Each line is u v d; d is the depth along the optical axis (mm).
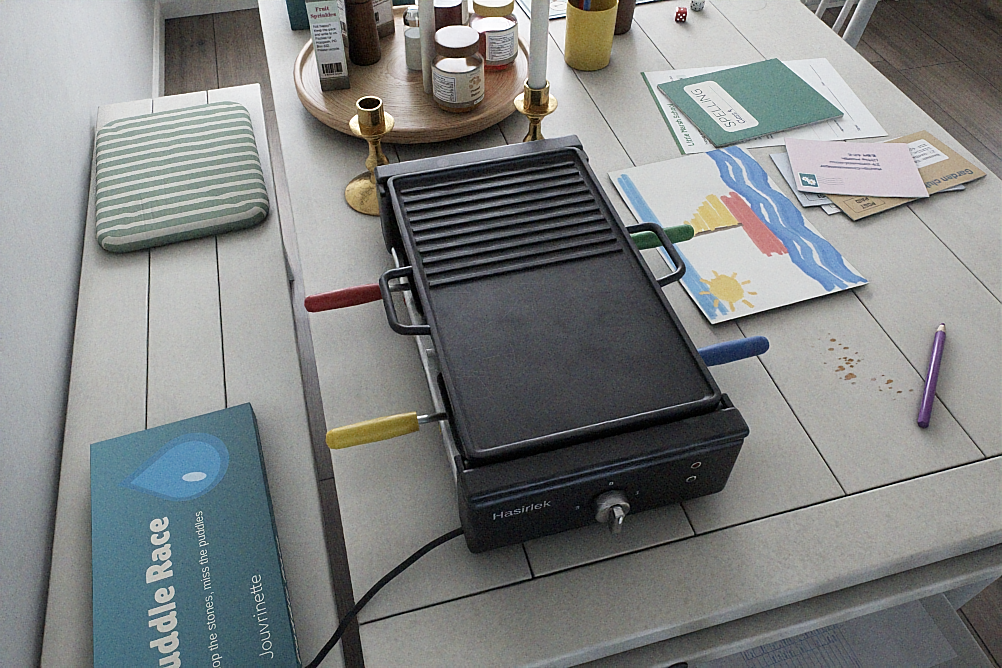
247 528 984
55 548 1010
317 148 1075
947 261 927
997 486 728
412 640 635
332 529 1531
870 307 878
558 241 791
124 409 1155
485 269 764
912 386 805
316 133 1098
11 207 1154
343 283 903
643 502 679
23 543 976
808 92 1155
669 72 1202
